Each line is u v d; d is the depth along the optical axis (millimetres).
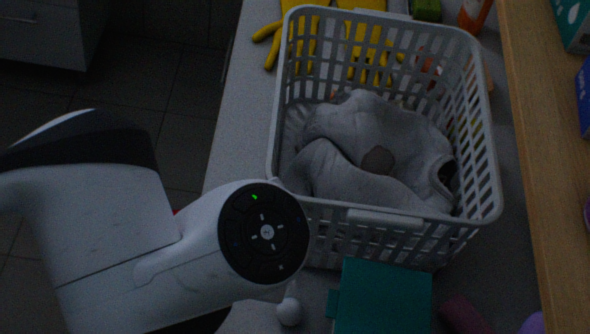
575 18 937
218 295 464
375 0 1609
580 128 864
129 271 458
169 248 465
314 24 1519
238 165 1264
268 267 459
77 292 459
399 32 1258
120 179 469
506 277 1195
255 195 467
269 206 470
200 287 458
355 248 1135
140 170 484
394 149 1190
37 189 456
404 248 1065
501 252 1226
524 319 1148
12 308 1976
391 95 1363
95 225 458
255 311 1089
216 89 2621
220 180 1237
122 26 2708
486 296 1165
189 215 513
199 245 455
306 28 1260
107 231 459
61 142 458
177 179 2337
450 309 1085
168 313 460
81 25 2268
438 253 1070
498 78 1514
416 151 1234
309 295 1120
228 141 1296
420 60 1299
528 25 984
